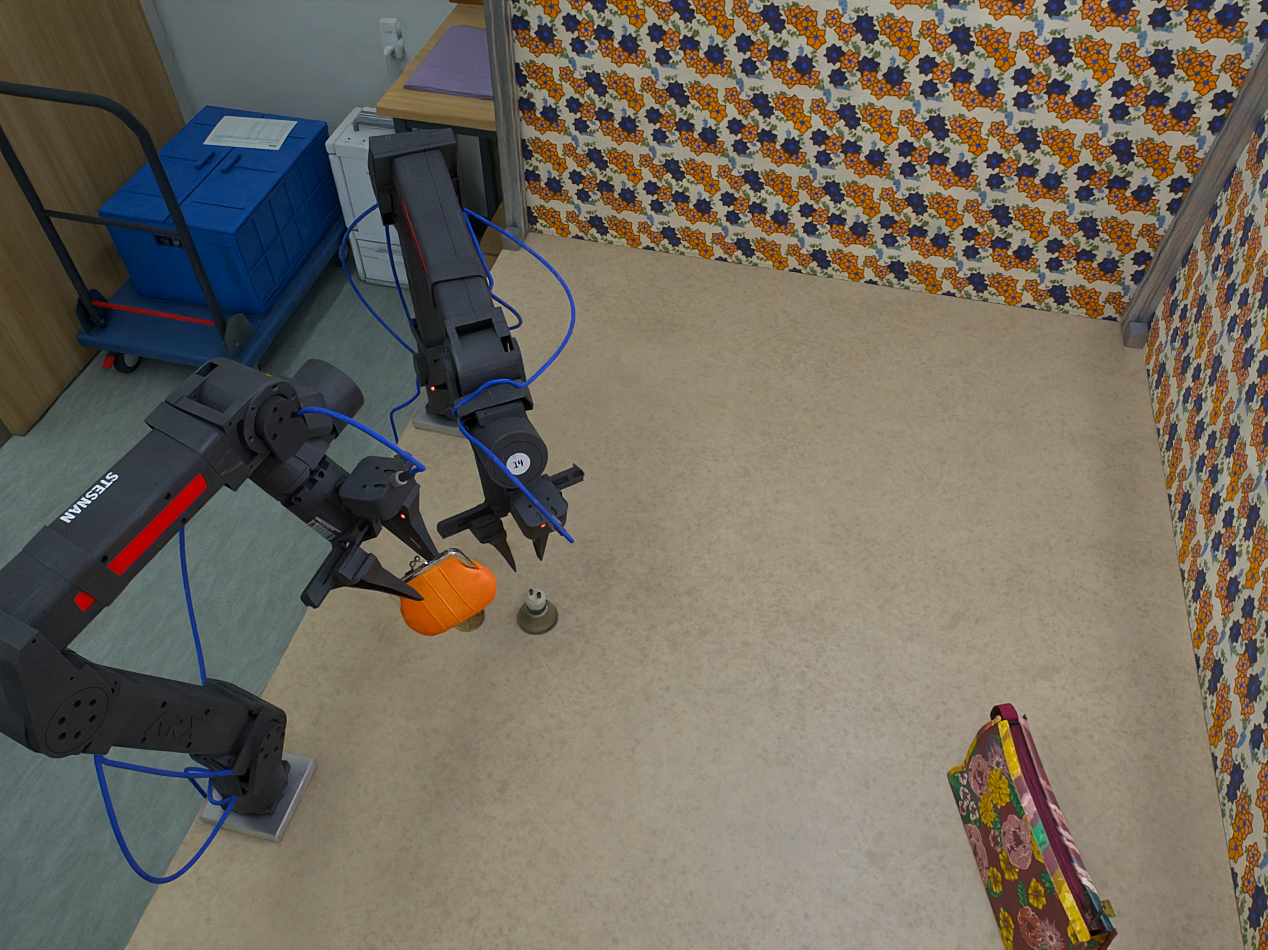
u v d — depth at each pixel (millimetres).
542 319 1483
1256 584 1000
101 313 2493
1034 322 1489
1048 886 829
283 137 2578
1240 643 1010
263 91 2818
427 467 1282
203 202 2377
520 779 1001
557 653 1099
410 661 1090
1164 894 931
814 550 1198
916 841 962
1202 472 1174
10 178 2257
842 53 1286
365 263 2807
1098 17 1180
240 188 2423
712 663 1092
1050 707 1060
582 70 1392
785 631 1121
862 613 1138
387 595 1149
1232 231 1217
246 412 720
